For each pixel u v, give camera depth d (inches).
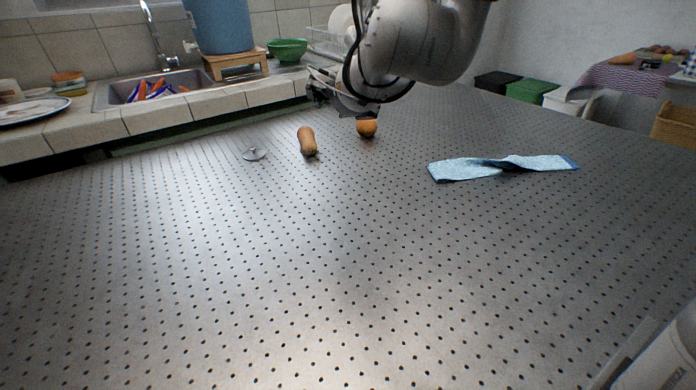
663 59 69.71
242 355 17.95
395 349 17.89
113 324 19.91
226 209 29.38
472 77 110.44
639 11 78.83
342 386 16.40
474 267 22.55
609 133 39.18
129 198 31.51
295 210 28.84
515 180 31.45
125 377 17.20
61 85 48.22
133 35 54.07
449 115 46.00
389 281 21.94
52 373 17.54
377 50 10.77
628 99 86.74
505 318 19.19
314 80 19.71
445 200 29.19
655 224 25.46
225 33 47.28
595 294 20.33
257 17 63.48
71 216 29.43
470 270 22.34
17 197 32.47
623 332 18.18
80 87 46.89
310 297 21.00
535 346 17.72
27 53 48.11
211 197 31.09
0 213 30.27
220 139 42.25
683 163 32.82
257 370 17.23
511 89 98.41
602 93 91.35
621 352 15.75
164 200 30.98
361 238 25.46
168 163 37.25
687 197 28.15
